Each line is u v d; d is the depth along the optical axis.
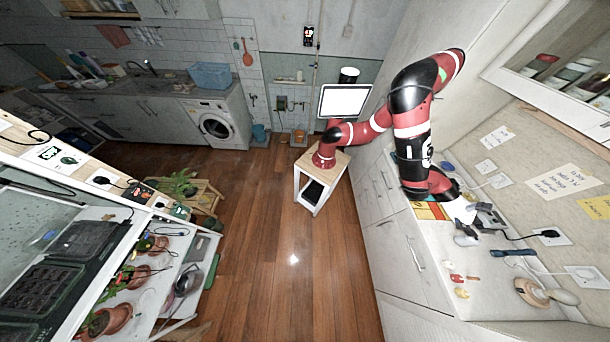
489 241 0.728
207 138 2.039
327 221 1.609
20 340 0.417
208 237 1.381
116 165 1.966
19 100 1.626
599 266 0.497
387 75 1.150
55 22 1.360
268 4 1.249
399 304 0.897
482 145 0.882
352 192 1.854
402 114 0.366
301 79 1.710
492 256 0.684
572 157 0.567
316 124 2.368
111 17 1.201
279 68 1.686
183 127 1.853
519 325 0.503
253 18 1.330
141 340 0.704
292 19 1.326
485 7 0.517
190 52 1.567
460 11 0.607
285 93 1.941
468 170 0.954
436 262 0.660
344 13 1.276
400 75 0.334
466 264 0.659
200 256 1.222
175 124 1.814
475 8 0.550
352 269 1.340
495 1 0.488
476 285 0.611
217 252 1.380
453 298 0.581
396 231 0.966
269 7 1.265
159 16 1.147
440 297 0.647
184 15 1.140
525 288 0.585
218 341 1.032
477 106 0.796
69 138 1.883
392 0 1.192
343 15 1.287
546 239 0.621
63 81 1.565
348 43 1.459
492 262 0.668
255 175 1.955
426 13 0.786
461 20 0.603
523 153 0.708
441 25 0.696
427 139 0.380
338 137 0.711
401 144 0.415
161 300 0.799
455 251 0.692
